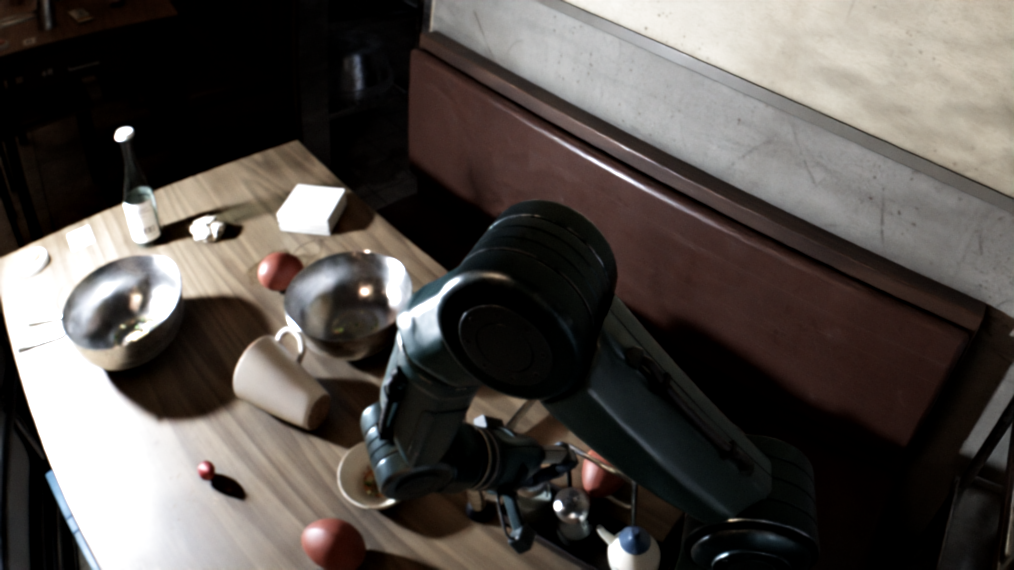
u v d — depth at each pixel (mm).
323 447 423
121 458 208
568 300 254
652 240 1046
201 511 257
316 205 658
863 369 1055
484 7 1051
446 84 1030
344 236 684
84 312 235
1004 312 1071
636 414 293
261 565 274
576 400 269
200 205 513
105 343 256
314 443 418
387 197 1633
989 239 1028
